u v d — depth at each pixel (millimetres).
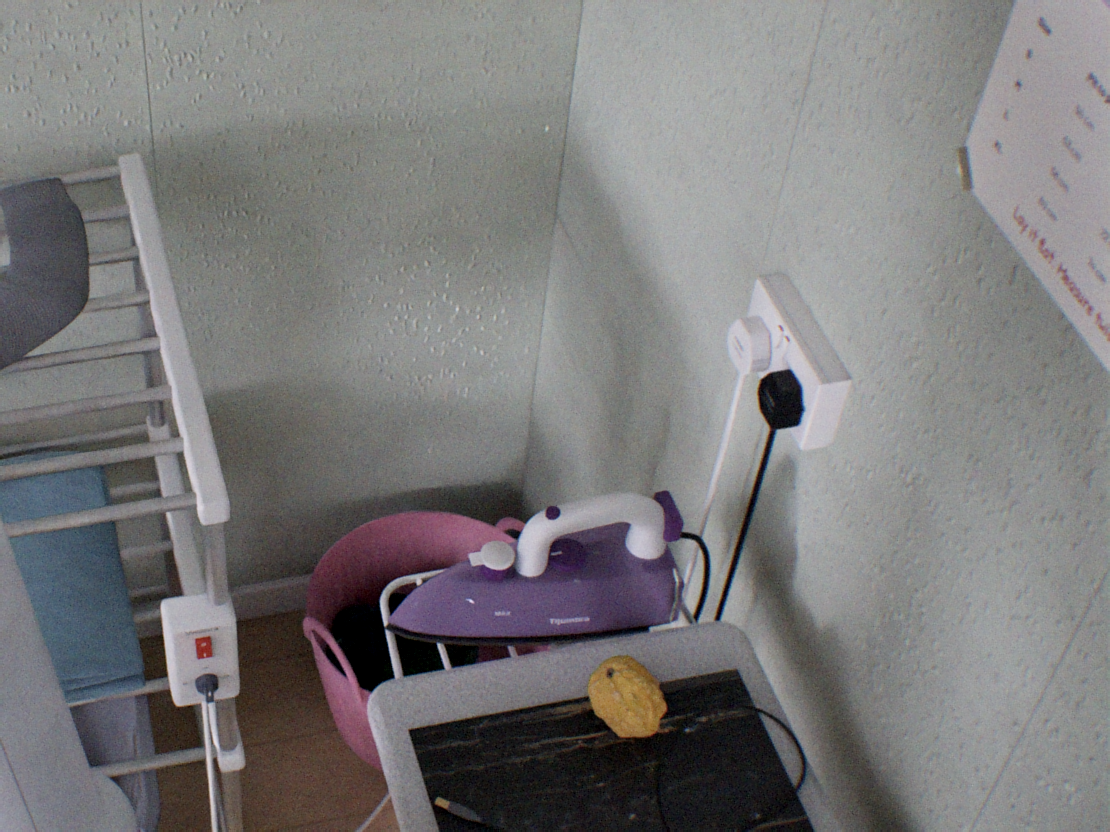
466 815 1526
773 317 1601
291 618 2788
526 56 2110
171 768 2600
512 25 2073
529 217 2302
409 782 1563
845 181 1487
